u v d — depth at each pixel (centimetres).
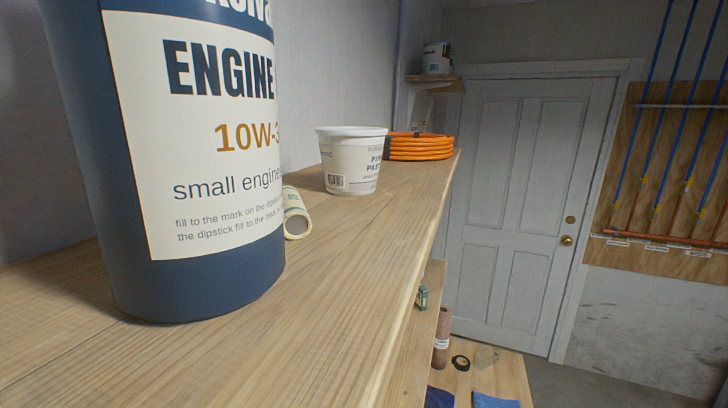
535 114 190.5
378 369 11.2
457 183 219.1
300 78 46.8
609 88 174.0
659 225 180.4
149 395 10.0
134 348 12.0
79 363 11.2
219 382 10.5
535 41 179.8
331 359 11.6
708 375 193.3
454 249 233.1
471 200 219.2
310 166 52.1
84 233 22.1
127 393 10.1
